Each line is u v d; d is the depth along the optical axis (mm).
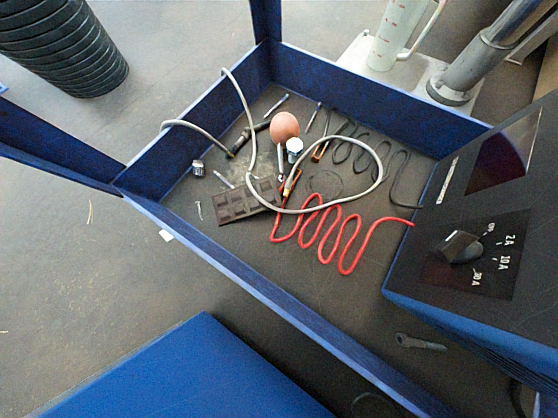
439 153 272
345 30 604
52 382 298
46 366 305
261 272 226
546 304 82
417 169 273
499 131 176
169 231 172
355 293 217
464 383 188
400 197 258
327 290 218
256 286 166
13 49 371
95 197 408
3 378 300
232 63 554
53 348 314
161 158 225
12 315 331
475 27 605
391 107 254
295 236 241
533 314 84
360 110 285
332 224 241
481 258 120
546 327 78
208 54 568
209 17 634
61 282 349
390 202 256
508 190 131
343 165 276
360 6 650
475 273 118
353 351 163
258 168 275
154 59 562
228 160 281
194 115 233
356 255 229
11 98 511
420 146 280
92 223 388
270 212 252
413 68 463
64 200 406
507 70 535
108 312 332
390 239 238
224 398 178
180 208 255
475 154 189
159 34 604
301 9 646
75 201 405
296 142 240
